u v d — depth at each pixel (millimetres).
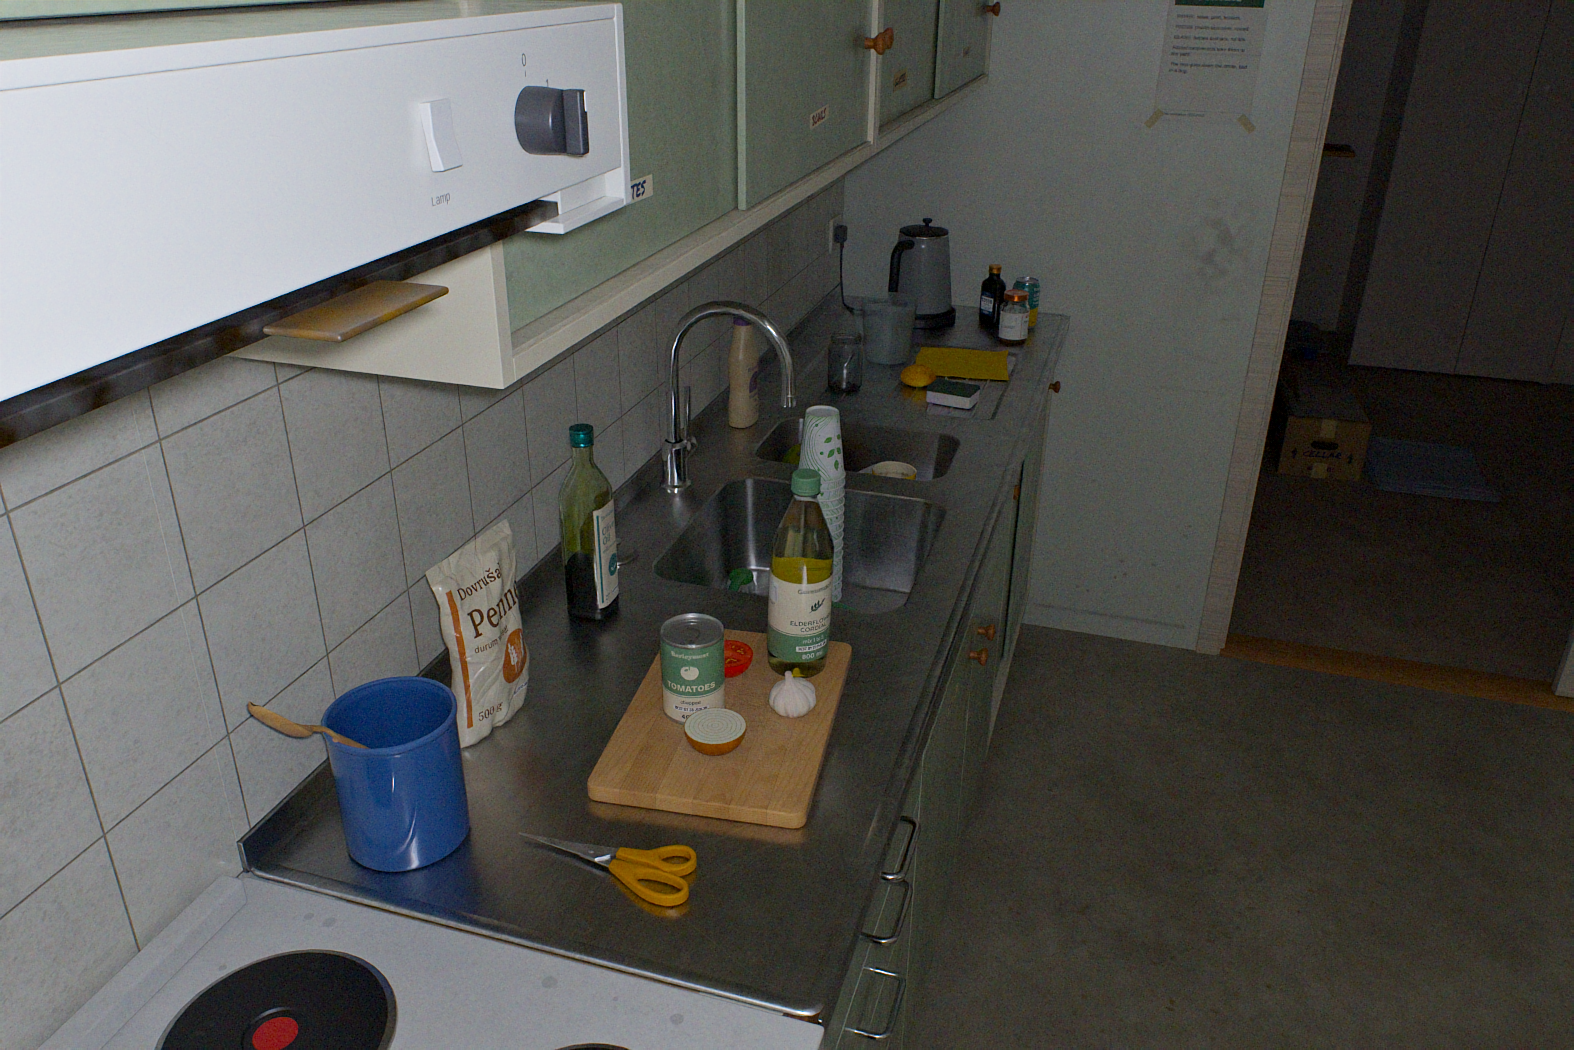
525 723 1415
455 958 1086
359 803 1151
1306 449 4324
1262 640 3322
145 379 424
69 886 981
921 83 2214
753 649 1530
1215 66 2680
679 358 2118
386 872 1187
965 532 1886
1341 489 4268
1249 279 2845
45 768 943
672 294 2046
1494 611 3488
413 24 525
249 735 1167
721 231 1255
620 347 1872
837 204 3001
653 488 2029
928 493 2019
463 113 571
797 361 2653
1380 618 3446
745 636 1559
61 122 366
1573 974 2252
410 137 534
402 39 519
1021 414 2364
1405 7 5373
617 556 1786
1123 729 2946
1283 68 2643
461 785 1208
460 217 581
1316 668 3199
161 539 1025
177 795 1085
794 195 1475
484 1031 1014
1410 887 2458
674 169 1161
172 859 1090
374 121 509
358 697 1211
